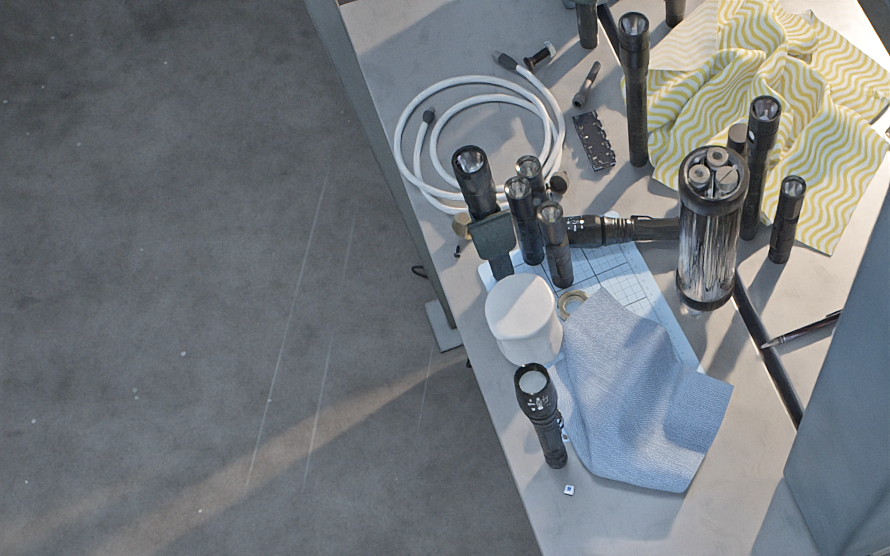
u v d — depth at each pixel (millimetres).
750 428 889
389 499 1731
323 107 2005
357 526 1715
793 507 865
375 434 1771
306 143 1976
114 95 2010
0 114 1992
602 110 1002
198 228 1909
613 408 851
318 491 1735
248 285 1869
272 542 1704
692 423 888
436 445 1766
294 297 1861
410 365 1817
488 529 1715
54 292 1860
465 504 1730
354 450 1761
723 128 991
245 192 1937
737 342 917
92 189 1936
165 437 1766
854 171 976
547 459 850
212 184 1942
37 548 1696
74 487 1733
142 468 1746
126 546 1699
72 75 2025
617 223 922
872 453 619
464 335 917
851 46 1030
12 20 2071
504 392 899
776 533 857
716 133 984
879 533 758
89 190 1935
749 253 949
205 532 1709
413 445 1765
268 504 1726
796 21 1012
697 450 876
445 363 1819
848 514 719
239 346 1826
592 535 855
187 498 1729
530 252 911
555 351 892
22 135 1976
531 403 714
